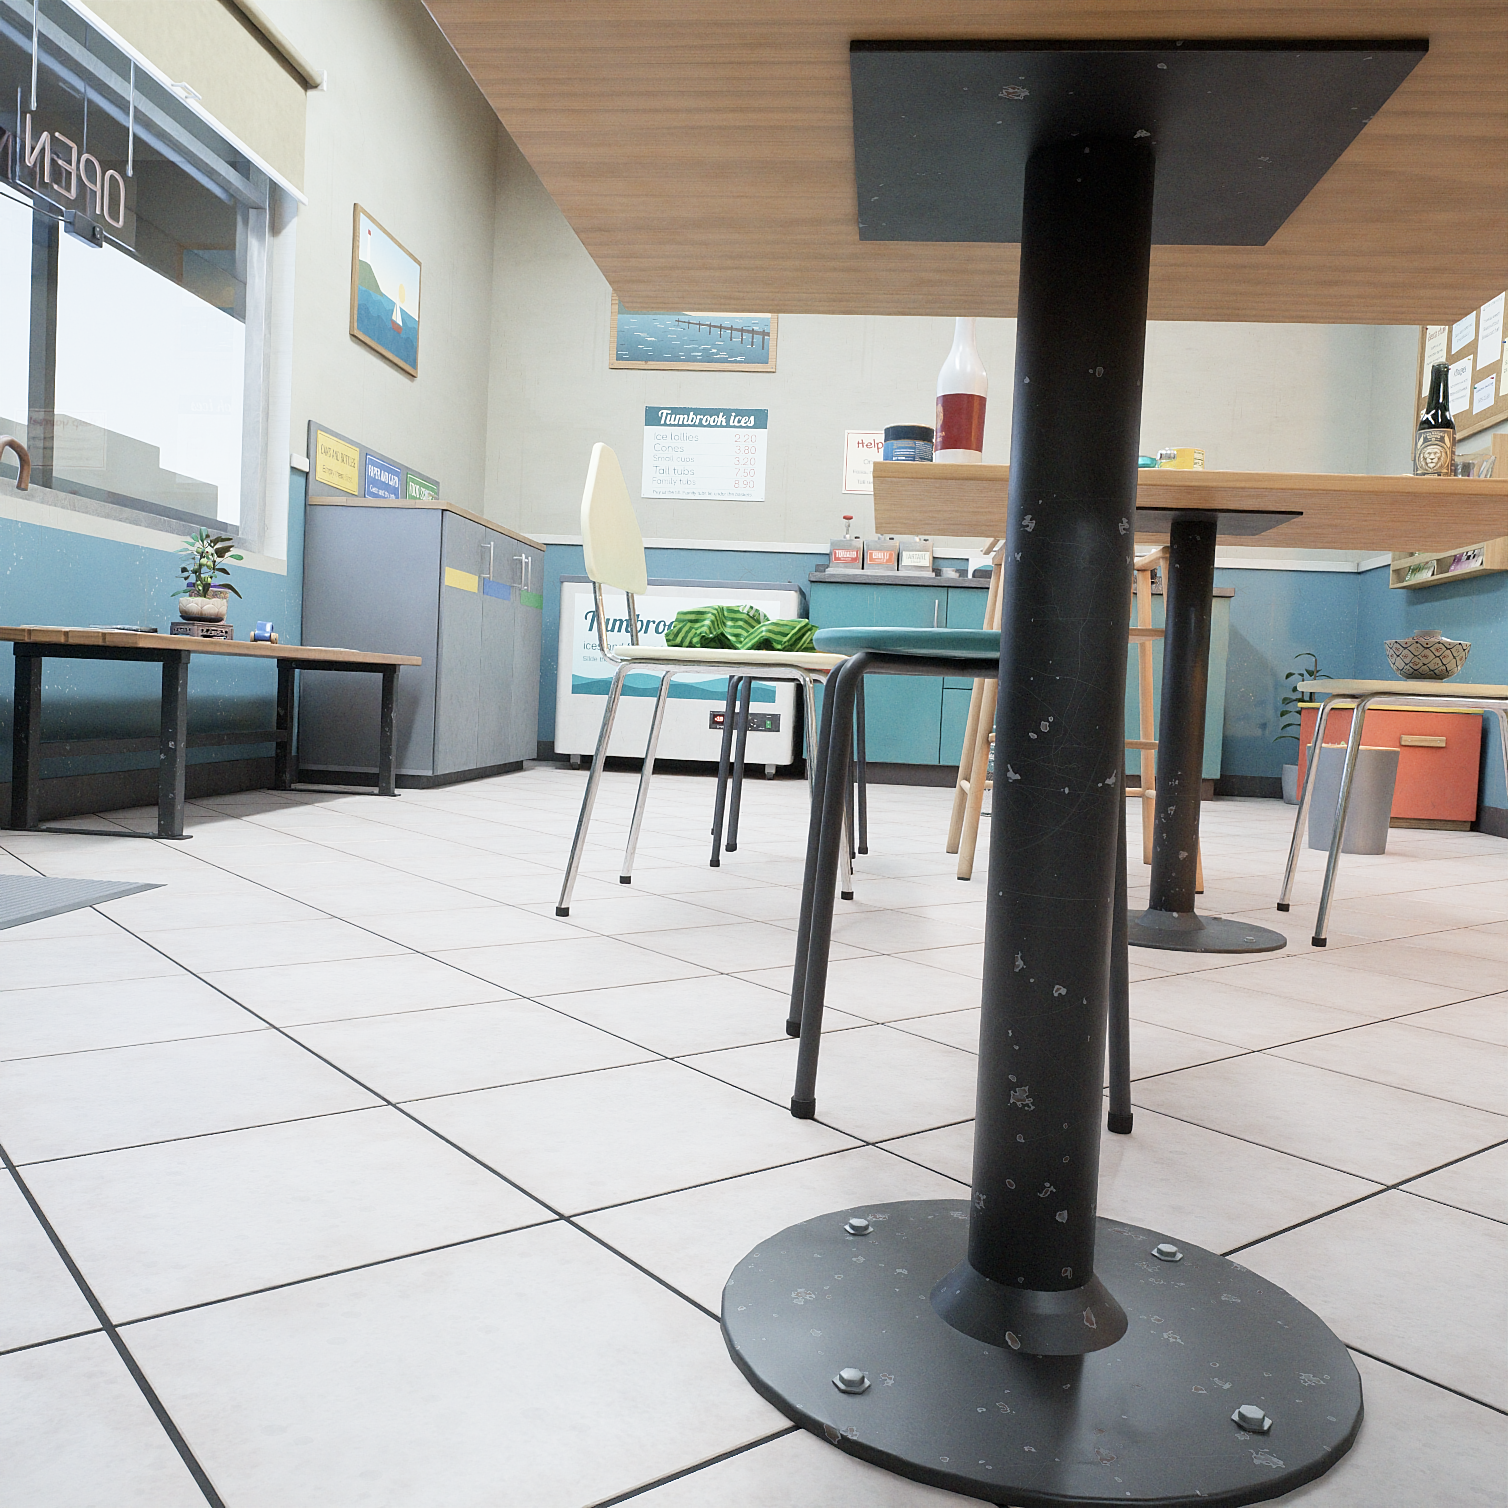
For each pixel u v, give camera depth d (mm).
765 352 6374
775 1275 862
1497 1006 1833
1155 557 2974
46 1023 1414
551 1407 710
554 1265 883
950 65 681
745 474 6412
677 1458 668
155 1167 1023
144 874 2447
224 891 2300
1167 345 6208
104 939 1857
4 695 3045
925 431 2282
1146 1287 863
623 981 1741
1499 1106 1352
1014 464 797
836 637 1274
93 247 3360
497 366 6518
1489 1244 991
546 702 6551
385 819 3563
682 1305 834
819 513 6391
